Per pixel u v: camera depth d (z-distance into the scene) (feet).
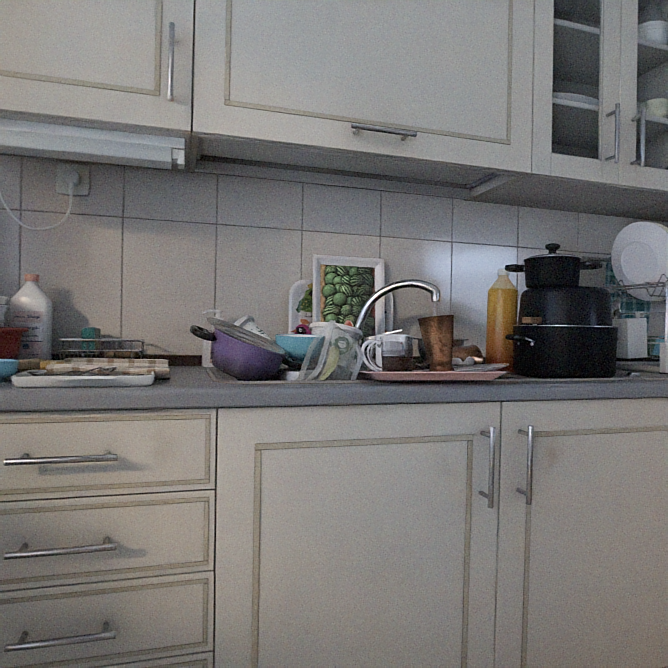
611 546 4.016
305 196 5.230
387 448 3.470
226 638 3.189
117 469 2.997
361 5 4.225
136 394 2.960
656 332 6.539
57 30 3.599
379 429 3.452
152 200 4.822
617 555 4.034
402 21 4.329
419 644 3.562
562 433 3.857
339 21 4.175
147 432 3.041
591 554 3.962
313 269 5.133
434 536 3.580
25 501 2.868
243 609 3.216
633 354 5.200
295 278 5.215
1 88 3.508
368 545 3.443
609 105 4.945
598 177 4.921
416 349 5.602
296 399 3.222
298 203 5.212
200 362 4.916
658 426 4.120
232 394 3.112
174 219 4.880
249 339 4.193
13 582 2.846
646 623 4.131
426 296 5.626
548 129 4.753
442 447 3.586
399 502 3.501
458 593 3.641
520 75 4.660
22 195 4.516
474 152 4.539
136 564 3.034
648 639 4.141
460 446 3.625
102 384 3.015
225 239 5.015
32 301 4.256
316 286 5.129
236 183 5.036
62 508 2.911
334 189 5.315
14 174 4.496
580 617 3.944
